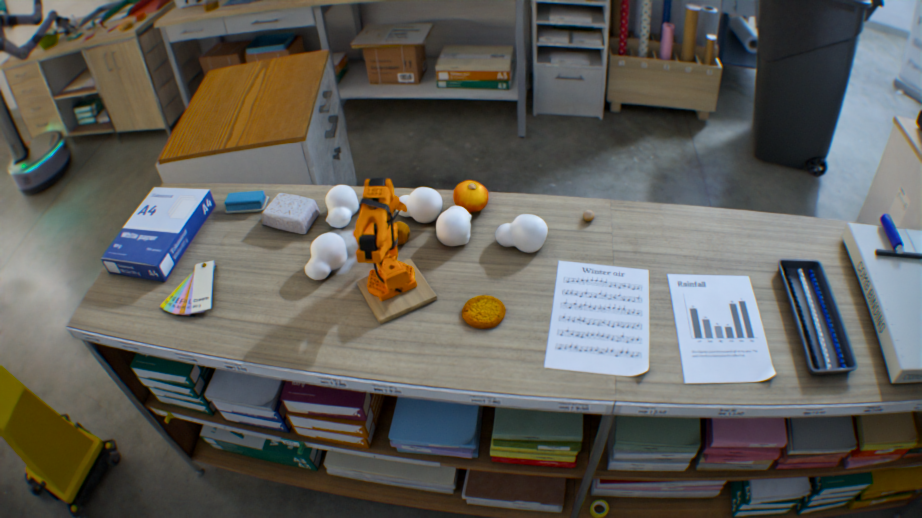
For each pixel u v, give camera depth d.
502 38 3.493
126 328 1.278
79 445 1.787
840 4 2.078
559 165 3.065
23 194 3.490
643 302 1.214
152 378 1.477
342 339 1.215
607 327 1.177
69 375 2.283
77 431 1.783
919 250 1.143
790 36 2.355
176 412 1.593
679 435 1.239
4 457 1.941
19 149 3.290
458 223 1.342
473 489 1.663
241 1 2.952
